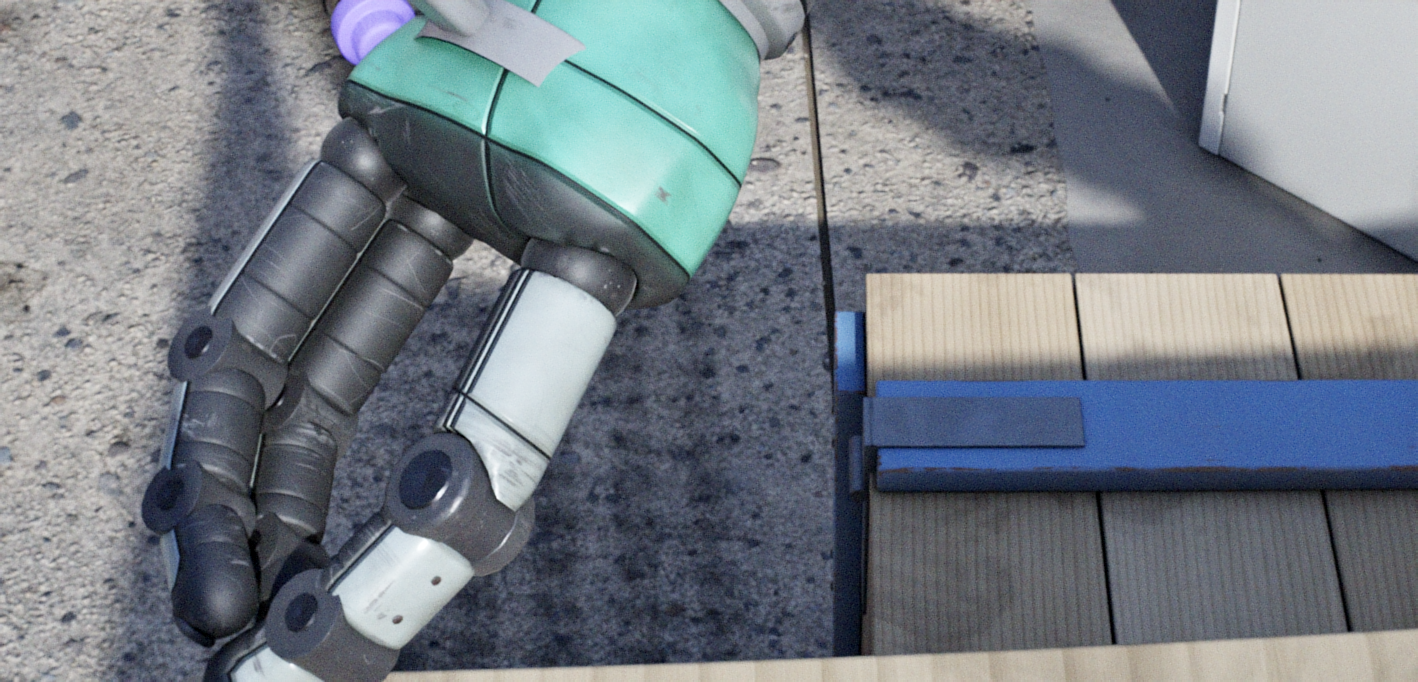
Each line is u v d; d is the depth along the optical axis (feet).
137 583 5.301
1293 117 5.964
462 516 1.365
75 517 5.455
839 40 6.684
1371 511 3.507
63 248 6.159
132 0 6.978
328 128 6.481
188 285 6.032
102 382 5.783
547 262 1.418
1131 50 6.607
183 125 6.520
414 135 1.480
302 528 1.522
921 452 3.562
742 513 5.394
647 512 5.407
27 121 6.569
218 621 1.406
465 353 5.810
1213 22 6.694
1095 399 3.629
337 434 1.578
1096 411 3.610
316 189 1.523
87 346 5.880
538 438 1.394
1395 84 5.649
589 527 5.380
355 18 6.528
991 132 6.360
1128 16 6.725
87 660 5.141
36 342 5.898
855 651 4.289
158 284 6.039
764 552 5.306
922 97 6.481
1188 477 3.528
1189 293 3.872
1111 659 1.742
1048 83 6.509
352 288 1.573
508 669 1.760
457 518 1.364
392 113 1.500
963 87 6.507
